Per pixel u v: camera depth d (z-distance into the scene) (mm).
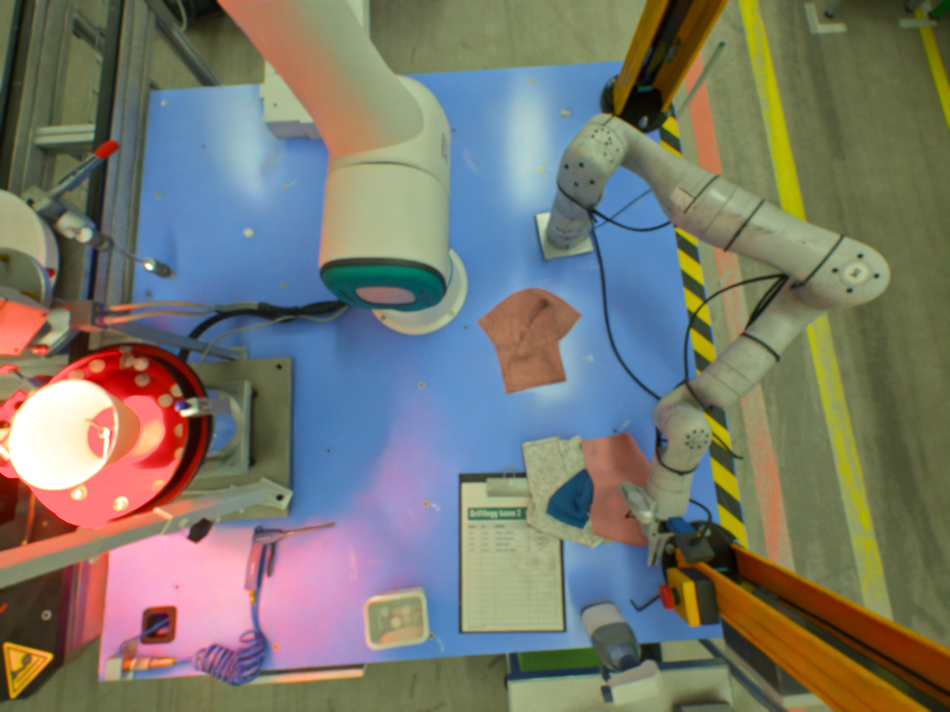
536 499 843
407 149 623
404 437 912
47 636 762
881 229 1864
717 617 693
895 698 390
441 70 2026
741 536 871
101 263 916
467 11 2086
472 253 987
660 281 971
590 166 657
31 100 1003
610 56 2034
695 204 616
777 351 630
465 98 1061
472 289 971
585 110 1053
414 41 2056
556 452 878
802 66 2017
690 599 699
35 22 1024
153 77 2029
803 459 1690
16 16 1008
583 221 836
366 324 958
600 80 1068
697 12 847
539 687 859
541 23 2070
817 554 1626
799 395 1736
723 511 880
